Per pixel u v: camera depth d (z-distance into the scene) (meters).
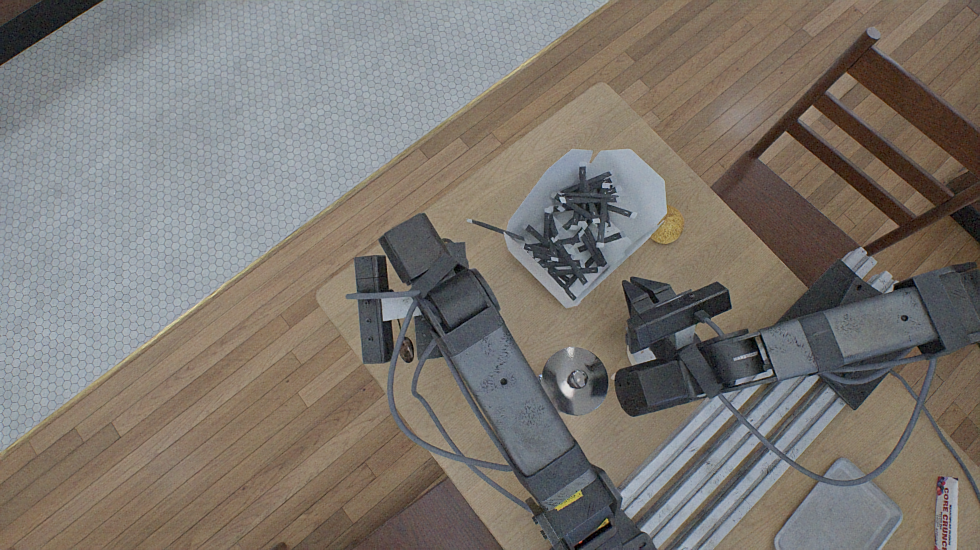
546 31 2.087
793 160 1.951
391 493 1.645
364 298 0.595
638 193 1.002
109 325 1.773
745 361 0.624
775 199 1.413
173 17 2.095
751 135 1.976
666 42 2.079
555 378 0.773
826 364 0.598
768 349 0.618
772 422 0.944
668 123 1.986
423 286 0.580
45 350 1.750
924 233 1.881
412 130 1.970
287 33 2.077
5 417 1.692
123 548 1.595
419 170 1.929
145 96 2.001
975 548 0.927
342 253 1.846
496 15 2.105
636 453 0.968
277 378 1.734
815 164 1.948
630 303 0.845
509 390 0.529
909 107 1.087
